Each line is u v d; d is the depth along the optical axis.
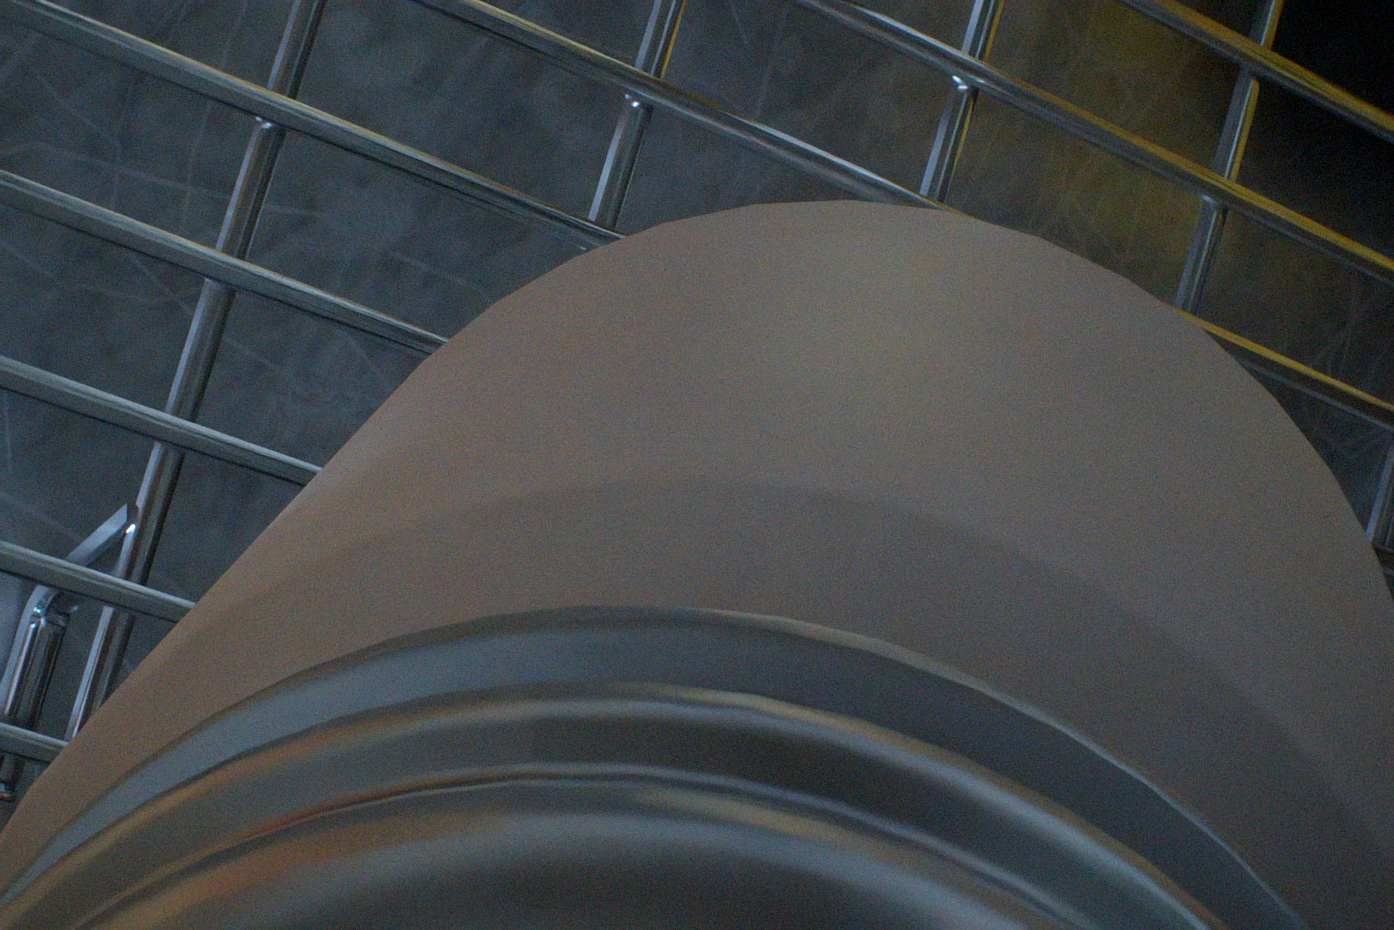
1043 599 0.092
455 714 0.074
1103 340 0.140
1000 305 0.138
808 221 0.158
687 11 0.302
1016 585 0.092
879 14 0.291
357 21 0.285
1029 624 0.091
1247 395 0.157
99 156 0.274
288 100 0.263
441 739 0.074
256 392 0.283
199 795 0.074
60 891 0.075
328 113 0.284
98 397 0.257
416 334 0.270
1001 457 0.104
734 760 0.073
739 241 0.151
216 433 0.262
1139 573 0.097
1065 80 0.324
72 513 0.275
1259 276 0.339
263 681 0.093
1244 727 0.092
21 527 0.273
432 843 0.069
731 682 0.081
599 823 0.069
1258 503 0.127
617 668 0.082
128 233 0.257
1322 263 0.343
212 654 0.094
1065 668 0.091
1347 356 0.346
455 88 0.290
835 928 0.067
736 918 0.067
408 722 0.074
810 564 0.091
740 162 0.306
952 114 0.299
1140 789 0.081
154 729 0.094
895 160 0.315
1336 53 0.342
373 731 0.074
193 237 0.279
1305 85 0.317
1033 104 0.300
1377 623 0.139
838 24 0.290
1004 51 0.320
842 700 0.081
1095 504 0.103
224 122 0.280
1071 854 0.073
